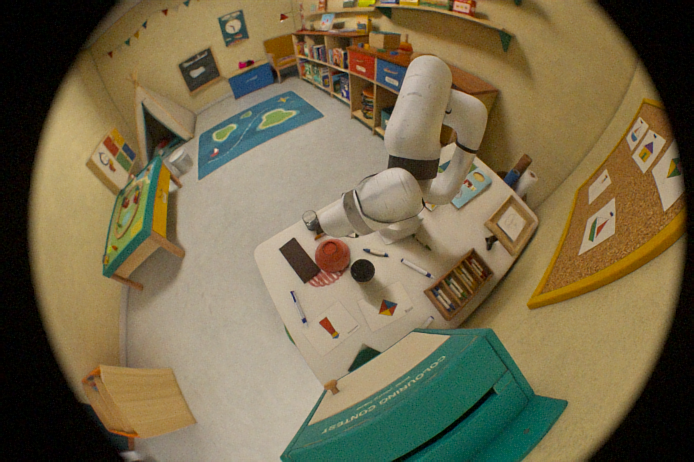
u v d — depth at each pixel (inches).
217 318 38.76
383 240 25.84
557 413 1.97
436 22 32.62
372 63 45.56
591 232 8.37
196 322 37.58
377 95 54.92
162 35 35.02
